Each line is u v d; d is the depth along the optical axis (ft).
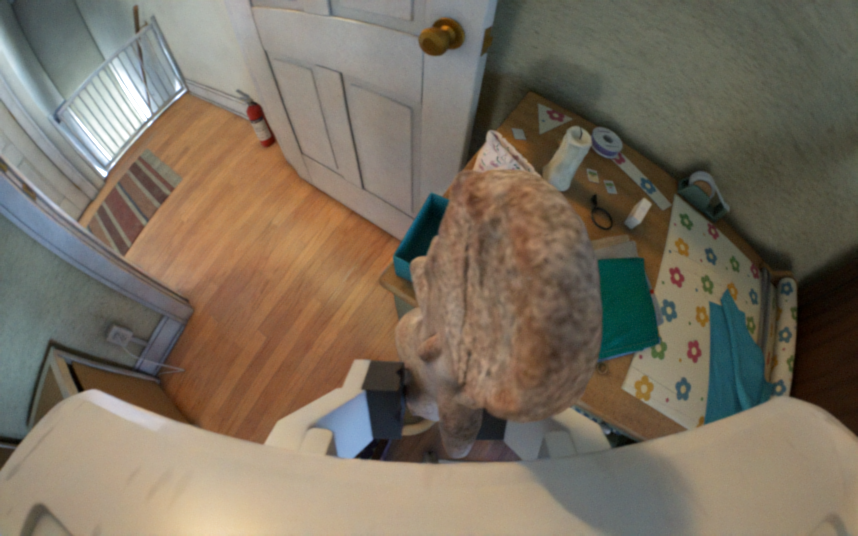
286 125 3.476
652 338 1.456
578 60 1.772
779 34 0.632
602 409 1.343
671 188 1.869
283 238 4.319
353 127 2.812
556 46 1.774
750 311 1.564
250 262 4.166
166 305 3.286
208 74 4.587
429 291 0.206
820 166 0.936
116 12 3.621
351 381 0.272
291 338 3.836
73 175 3.648
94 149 6.952
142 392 2.794
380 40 1.730
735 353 1.417
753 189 1.540
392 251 4.320
